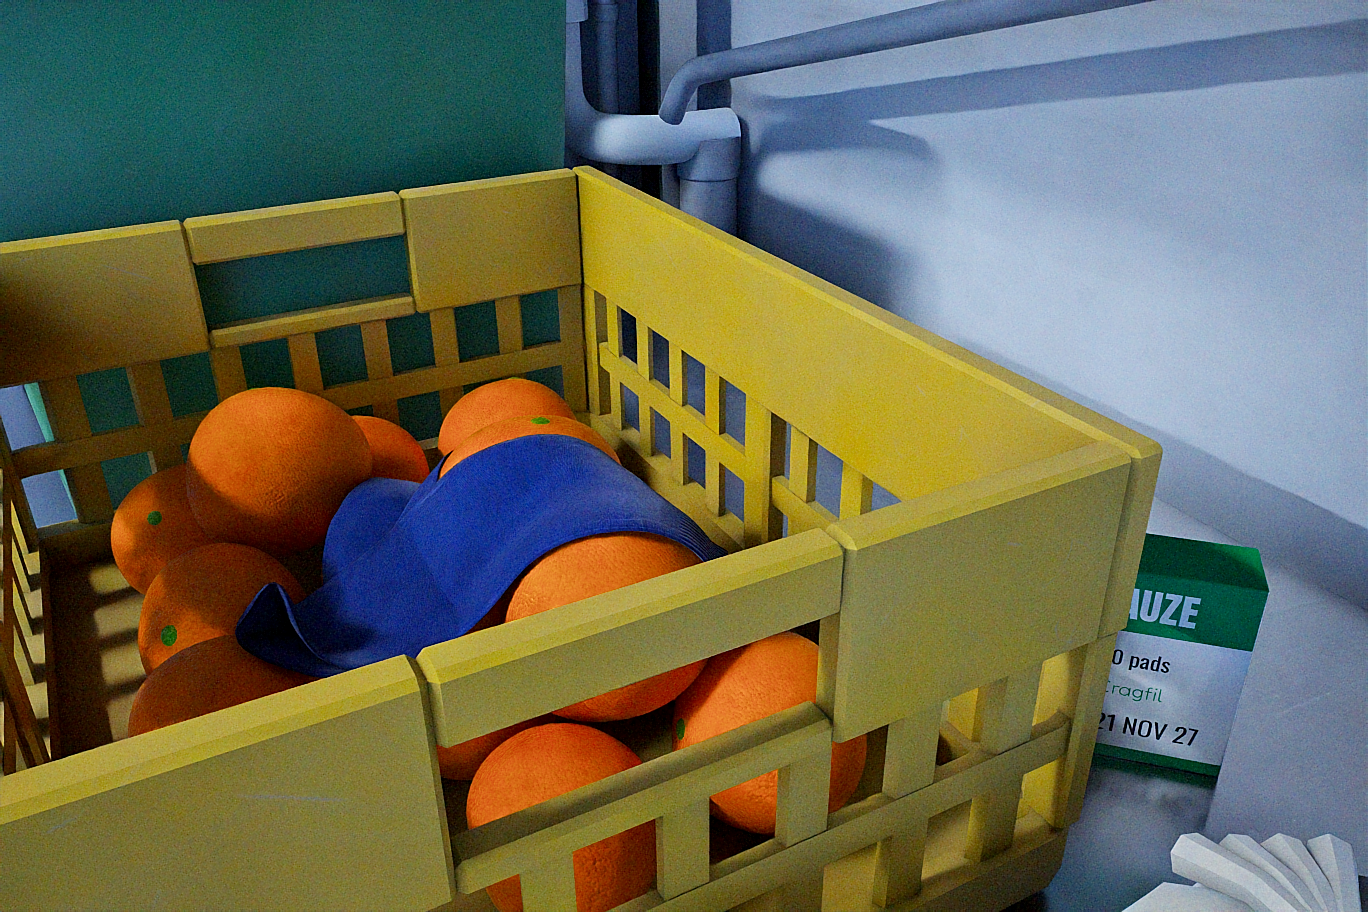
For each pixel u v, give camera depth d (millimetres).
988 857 354
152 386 533
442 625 372
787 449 675
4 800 191
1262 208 554
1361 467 539
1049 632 313
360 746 217
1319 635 506
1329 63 509
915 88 757
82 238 491
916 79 754
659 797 264
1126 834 404
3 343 492
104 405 573
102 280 501
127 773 198
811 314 422
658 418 716
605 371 635
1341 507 553
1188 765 429
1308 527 571
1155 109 595
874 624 276
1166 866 391
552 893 266
